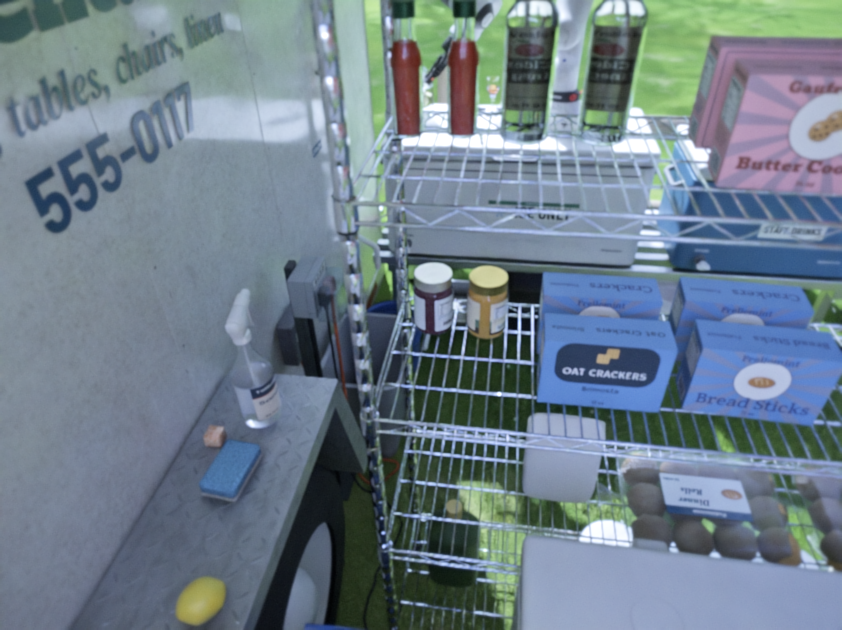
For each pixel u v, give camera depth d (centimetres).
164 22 98.3
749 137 66.0
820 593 76.1
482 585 164.6
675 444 203.0
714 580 77.8
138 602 88.0
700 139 78.5
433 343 250.1
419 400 223.2
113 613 86.8
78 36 79.1
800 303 92.5
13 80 69.6
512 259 226.7
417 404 221.5
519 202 68.1
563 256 220.3
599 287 97.5
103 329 88.5
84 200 82.6
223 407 120.2
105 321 88.8
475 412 217.4
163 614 86.5
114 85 87.1
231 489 100.2
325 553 145.2
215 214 120.1
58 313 79.3
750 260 209.7
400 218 106.3
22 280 72.9
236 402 121.3
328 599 157.2
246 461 104.7
